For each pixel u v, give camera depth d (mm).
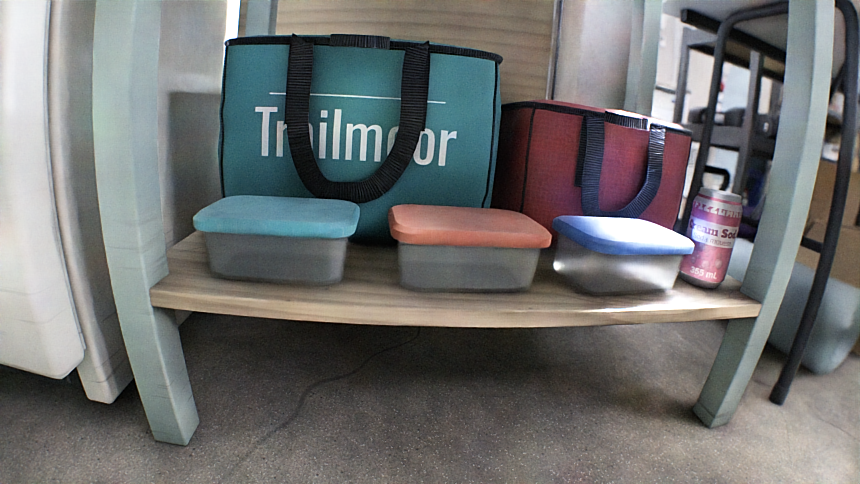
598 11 688
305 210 367
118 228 286
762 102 2253
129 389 423
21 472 250
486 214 414
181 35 466
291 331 633
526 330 707
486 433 446
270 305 321
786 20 550
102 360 344
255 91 408
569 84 764
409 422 457
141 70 265
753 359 406
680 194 510
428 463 394
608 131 477
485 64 425
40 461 273
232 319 643
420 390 521
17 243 234
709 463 375
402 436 432
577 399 514
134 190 279
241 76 402
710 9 639
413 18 760
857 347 587
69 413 351
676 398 508
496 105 452
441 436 437
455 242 341
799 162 332
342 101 419
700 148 743
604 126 475
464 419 469
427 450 413
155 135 302
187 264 371
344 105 420
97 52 241
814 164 332
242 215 332
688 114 1219
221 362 522
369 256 449
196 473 330
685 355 628
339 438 417
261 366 529
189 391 380
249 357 546
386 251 471
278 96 412
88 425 345
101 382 342
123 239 289
